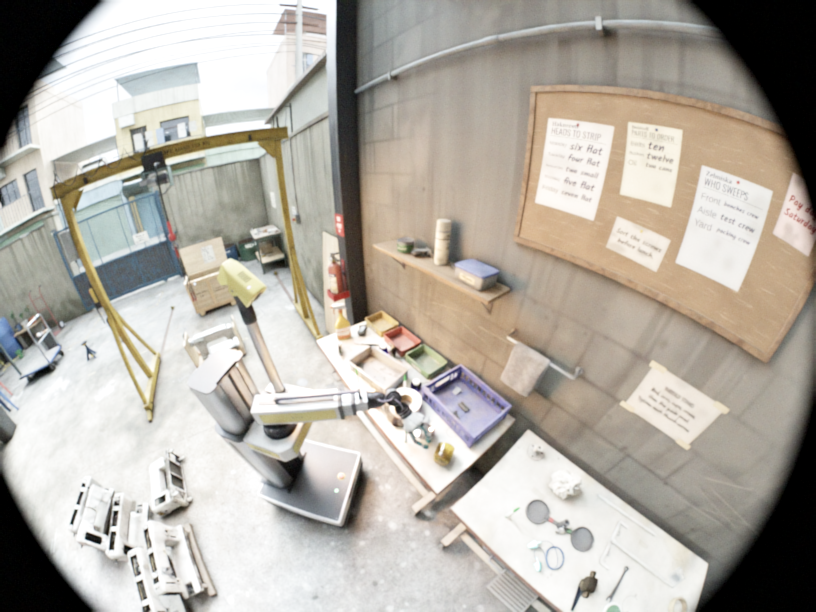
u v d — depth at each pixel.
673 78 0.240
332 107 1.286
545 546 0.586
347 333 1.626
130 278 3.829
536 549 0.584
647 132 0.364
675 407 0.484
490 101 0.699
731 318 0.310
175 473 1.254
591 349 0.729
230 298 3.444
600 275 0.639
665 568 0.332
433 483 0.860
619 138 0.433
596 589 0.391
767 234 0.186
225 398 0.793
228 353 0.897
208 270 3.353
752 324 0.257
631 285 0.548
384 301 1.878
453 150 0.926
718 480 0.321
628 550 0.465
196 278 3.270
